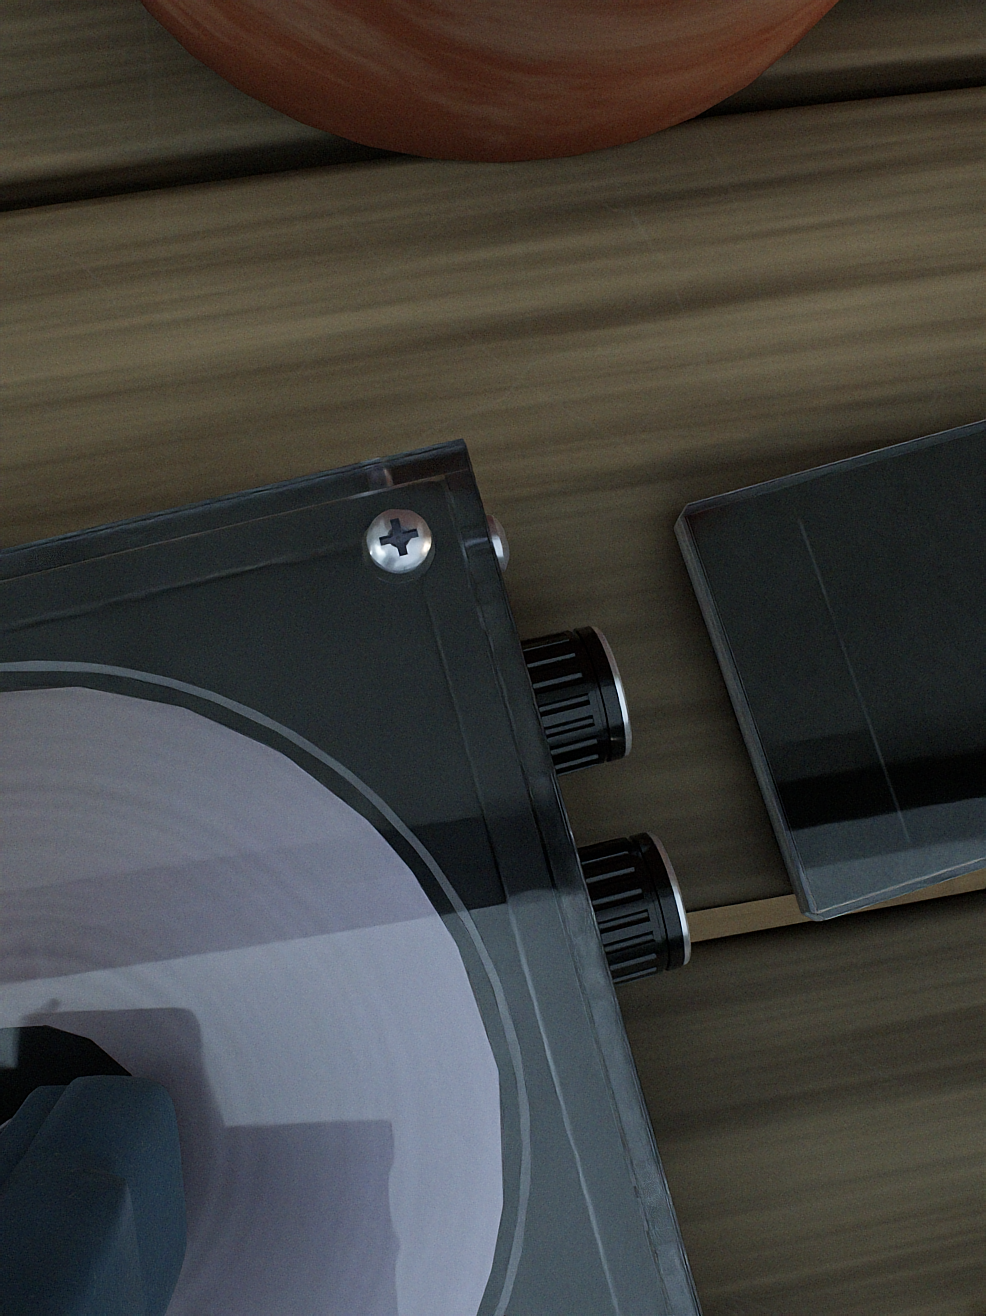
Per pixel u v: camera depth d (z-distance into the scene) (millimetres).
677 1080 217
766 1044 219
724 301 235
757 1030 219
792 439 232
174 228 232
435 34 185
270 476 227
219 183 234
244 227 233
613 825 222
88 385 228
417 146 229
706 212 237
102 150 235
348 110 219
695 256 236
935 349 235
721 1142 216
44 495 225
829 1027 219
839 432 233
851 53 243
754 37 204
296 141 238
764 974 220
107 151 235
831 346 235
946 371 235
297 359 230
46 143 234
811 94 249
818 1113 217
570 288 234
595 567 227
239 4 193
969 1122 218
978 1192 217
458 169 236
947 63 246
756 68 227
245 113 236
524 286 234
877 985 221
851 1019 220
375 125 223
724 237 236
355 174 235
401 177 235
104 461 226
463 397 230
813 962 221
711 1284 213
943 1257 215
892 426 233
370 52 194
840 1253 215
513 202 236
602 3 175
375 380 230
